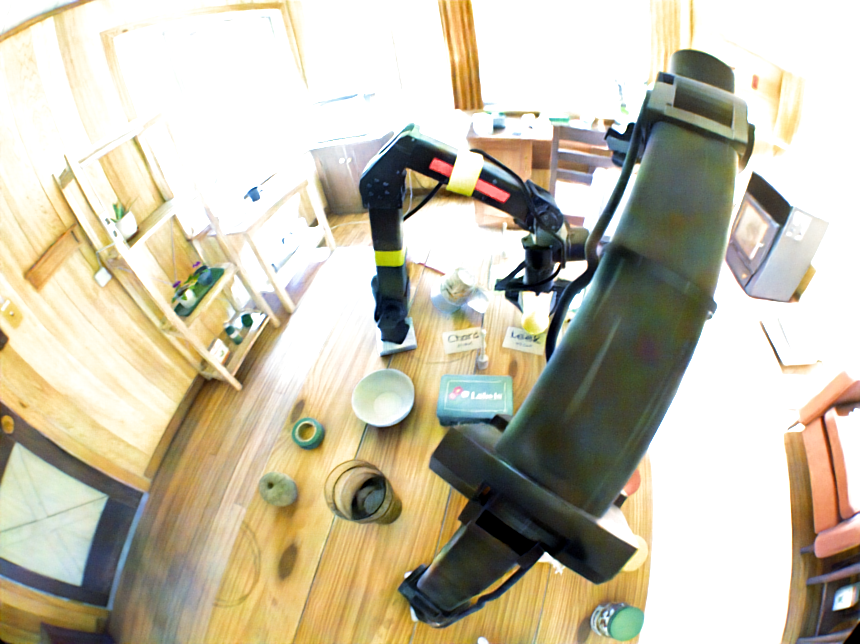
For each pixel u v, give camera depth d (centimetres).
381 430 57.4
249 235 150.6
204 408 151.9
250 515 46.7
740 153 8.8
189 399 153.0
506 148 177.2
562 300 17.6
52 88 39.3
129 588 71.2
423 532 43.4
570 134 117.3
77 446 77.2
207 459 129.4
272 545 42.7
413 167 40.1
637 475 36.2
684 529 77.8
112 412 101.7
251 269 202.4
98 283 93.8
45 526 45.0
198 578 85.0
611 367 9.8
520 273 81.6
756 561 51.5
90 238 83.7
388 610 34.5
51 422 65.9
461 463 10.8
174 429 140.2
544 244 46.8
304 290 210.4
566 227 47.8
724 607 45.3
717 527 71.9
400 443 55.1
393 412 59.1
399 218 47.0
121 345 109.6
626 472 8.5
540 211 43.3
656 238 10.2
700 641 39.5
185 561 90.0
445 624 24.0
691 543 72.5
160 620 63.6
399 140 35.8
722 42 93.9
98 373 95.5
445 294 69.7
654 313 9.6
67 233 69.3
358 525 45.2
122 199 99.8
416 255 93.4
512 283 60.8
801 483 61.3
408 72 198.8
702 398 113.4
